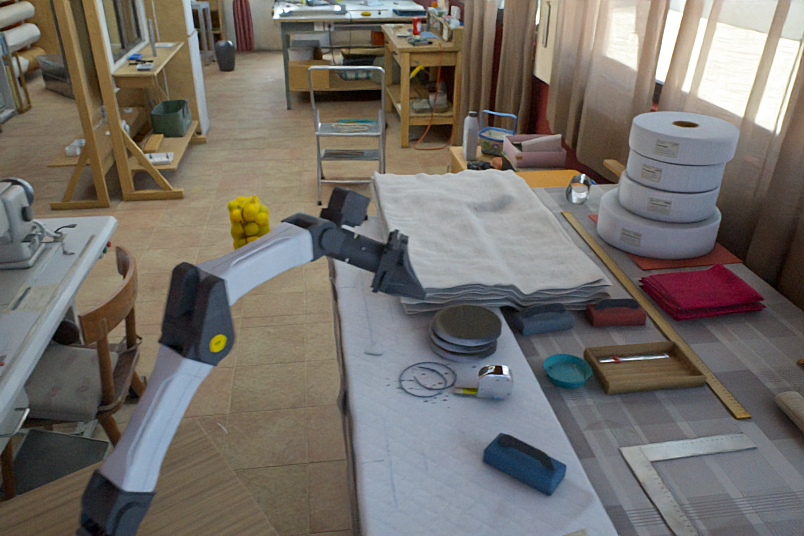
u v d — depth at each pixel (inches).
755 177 72.92
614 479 44.16
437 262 65.06
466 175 87.39
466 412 48.74
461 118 201.36
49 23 316.31
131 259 77.83
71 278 76.07
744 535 40.19
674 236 70.71
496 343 55.76
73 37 152.61
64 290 73.66
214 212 168.93
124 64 171.86
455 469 43.80
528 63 142.98
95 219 90.86
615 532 39.29
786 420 49.44
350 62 300.27
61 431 96.98
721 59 76.84
